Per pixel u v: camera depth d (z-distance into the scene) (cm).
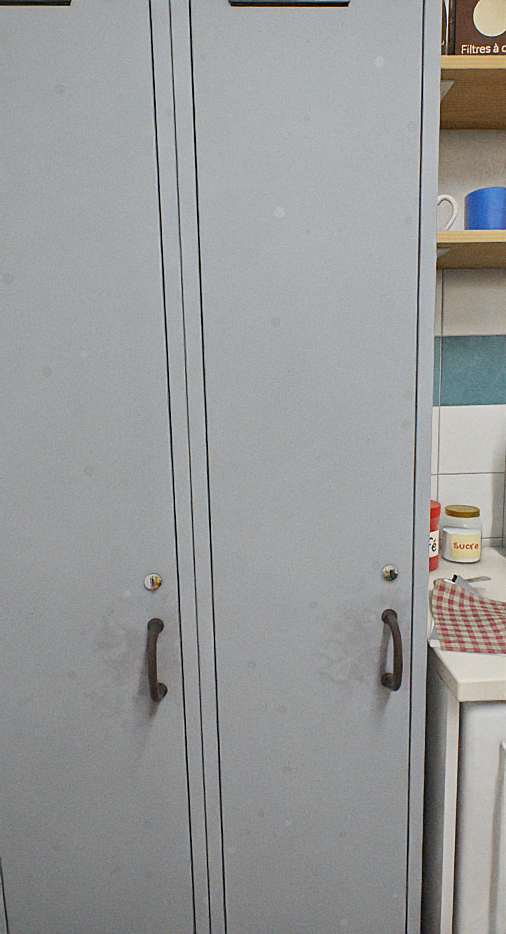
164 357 61.7
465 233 87.1
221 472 63.9
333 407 63.4
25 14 56.0
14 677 66.6
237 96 58.0
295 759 69.9
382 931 74.4
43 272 59.8
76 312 60.6
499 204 93.8
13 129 57.5
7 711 67.3
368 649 68.1
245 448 63.6
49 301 60.3
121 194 58.9
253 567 65.8
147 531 64.6
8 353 60.9
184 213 59.5
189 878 71.9
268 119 58.4
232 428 63.2
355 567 66.4
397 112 58.9
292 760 69.9
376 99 58.6
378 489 65.1
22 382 61.4
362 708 69.3
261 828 71.2
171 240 59.9
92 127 57.8
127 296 60.5
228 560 65.6
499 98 92.5
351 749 70.1
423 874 79.1
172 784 69.7
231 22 56.9
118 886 71.6
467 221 97.1
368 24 57.5
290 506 64.9
